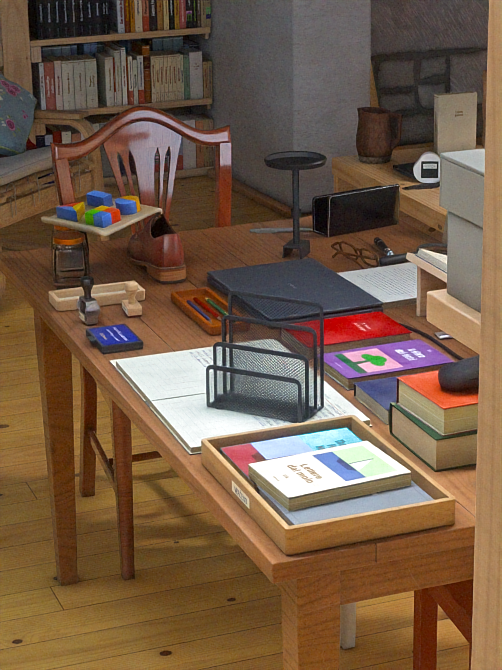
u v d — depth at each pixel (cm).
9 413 484.3
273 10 671.6
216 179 415.1
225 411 273.6
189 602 375.1
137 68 724.1
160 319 321.9
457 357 297.7
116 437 373.6
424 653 305.5
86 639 360.4
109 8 724.4
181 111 770.8
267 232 377.7
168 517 416.8
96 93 720.9
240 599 376.0
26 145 618.5
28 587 383.3
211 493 246.4
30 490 433.5
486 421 89.0
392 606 371.6
